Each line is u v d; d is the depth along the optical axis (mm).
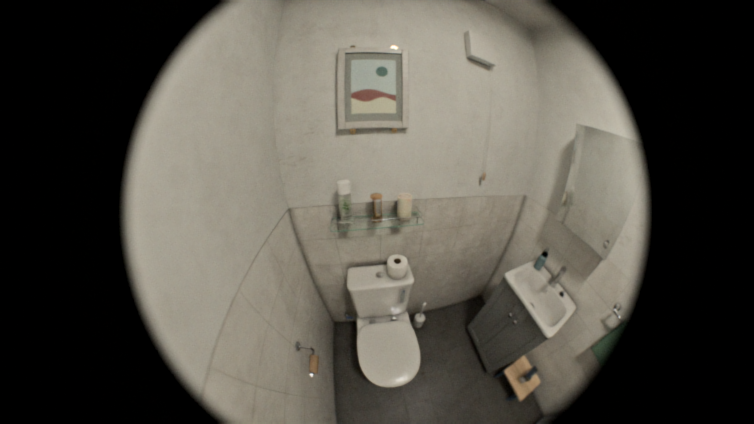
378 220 724
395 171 769
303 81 506
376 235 916
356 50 456
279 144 617
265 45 302
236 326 249
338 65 480
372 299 896
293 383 367
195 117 151
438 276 1187
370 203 821
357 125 620
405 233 939
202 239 215
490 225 1033
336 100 579
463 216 951
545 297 629
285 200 737
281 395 257
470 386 691
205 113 180
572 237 549
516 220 1071
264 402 168
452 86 600
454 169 806
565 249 599
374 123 626
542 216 812
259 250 473
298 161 672
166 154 96
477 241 1082
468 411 488
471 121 692
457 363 915
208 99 172
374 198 712
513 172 867
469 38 425
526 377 438
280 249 633
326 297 1125
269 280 497
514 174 875
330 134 645
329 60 480
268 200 570
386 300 921
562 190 625
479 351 894
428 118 669
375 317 1027
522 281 829
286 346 459
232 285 295
